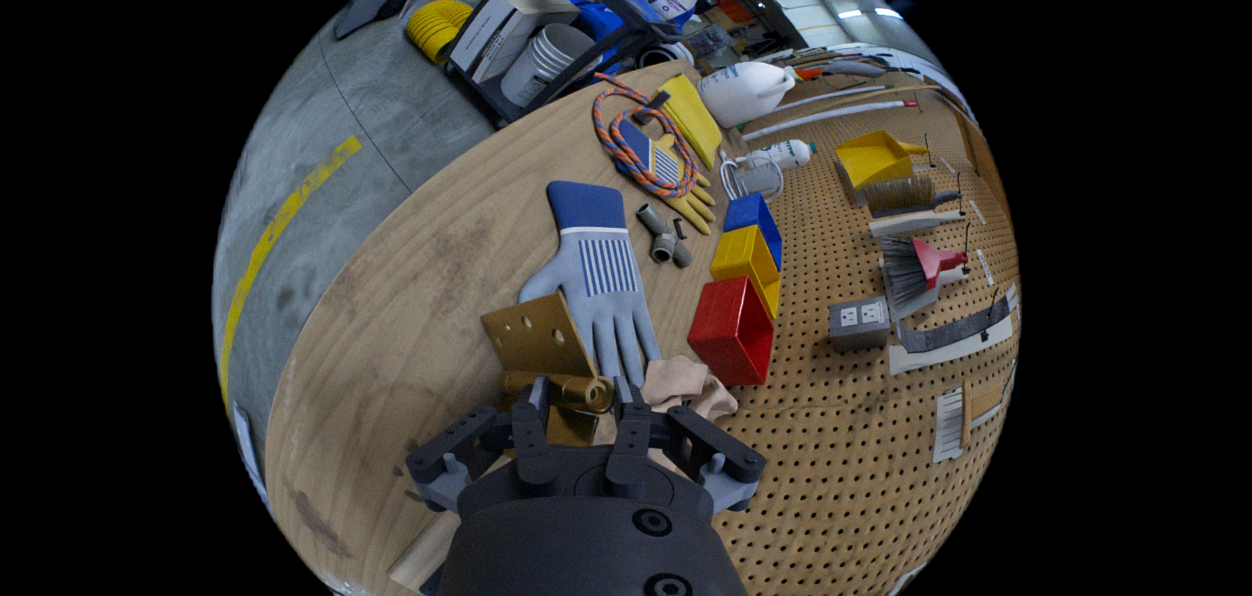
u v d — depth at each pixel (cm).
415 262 19.6
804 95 137.0
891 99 65.3
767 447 37.3
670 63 58.6
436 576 12.7
